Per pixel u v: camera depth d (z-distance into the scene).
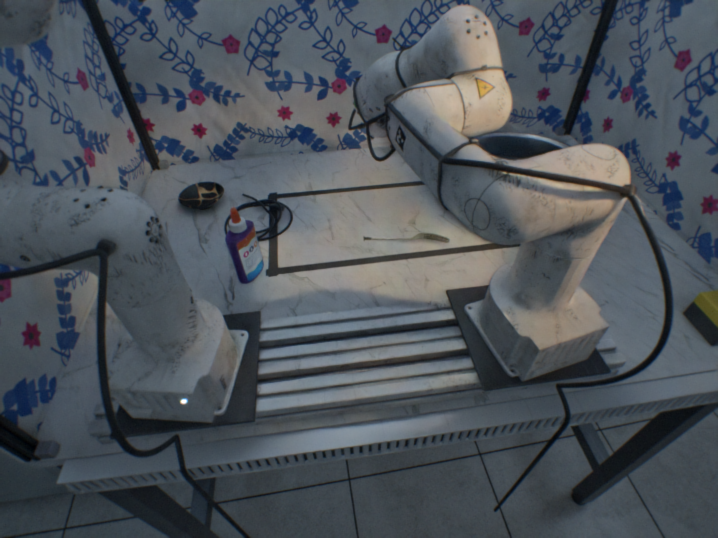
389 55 0.608
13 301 0.516
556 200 0.355
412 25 0.873
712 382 0.564
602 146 0.387
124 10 0.785
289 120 0.989
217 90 0.917
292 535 1.133
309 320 0.609
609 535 1.109
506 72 0.972
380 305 0.679
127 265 0.361
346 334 0.600
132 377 0.454
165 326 0.430
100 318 0.317
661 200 0.821
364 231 0.820
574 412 0.540
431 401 0.550
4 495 1.171
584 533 1.115
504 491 1.201
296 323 0.606
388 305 0.679
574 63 0.976
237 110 0.955
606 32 0.913
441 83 0.493
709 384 0.562
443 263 0.748
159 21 0.806
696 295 0.677
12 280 0.518
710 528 1.110
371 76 0.628
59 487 1.188
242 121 0.975
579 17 0.902
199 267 0.756
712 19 0.667
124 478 0.503
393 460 1.275
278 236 0.815
